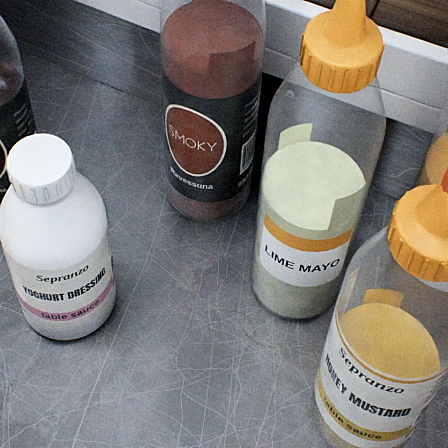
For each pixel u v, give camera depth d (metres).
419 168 0.631
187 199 0.625
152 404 0.554
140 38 0.662
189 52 0.532
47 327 0.563
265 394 0.562
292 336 0.589
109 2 0.625
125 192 0.658
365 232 0.646
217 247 0.631
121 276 0.612
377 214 0.657
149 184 0.664
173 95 0.545
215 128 0.553
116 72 0.707
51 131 0.691
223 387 0.564
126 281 0.609
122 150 0.683
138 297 0.602
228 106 0.539
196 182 0.601
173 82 0.538
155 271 0.616
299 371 0.574
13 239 0.496
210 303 0.602
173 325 0.590
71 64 0.726
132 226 0.639
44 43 0.722
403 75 0.552
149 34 0.654
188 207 0.632
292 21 0.560
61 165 0.472
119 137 0.691
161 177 0.669
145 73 0.691
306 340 0.588
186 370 0.570
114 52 0.689
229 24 0.549
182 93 0.536
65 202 0.486
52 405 0.551
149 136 0.694
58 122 0.698
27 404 0.551
